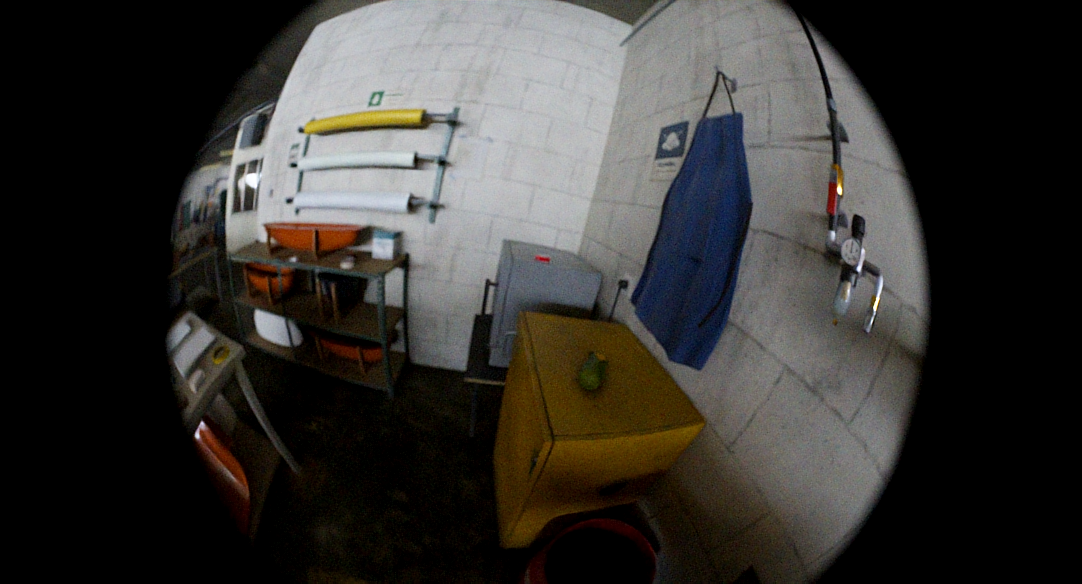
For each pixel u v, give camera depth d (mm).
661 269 724
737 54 329
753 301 464
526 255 1179
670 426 503
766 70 257
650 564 437
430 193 1414
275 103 1086
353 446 1003
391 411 1370
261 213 1005
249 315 1313
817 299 285
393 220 1427
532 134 1375
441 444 1291
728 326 536
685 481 532
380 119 984
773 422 340
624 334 936
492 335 1203
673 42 631
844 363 198
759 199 436
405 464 1068
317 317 1205
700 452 523
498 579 620
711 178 534
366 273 1112
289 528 296
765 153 385
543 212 1607
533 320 866
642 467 551
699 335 552
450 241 1572
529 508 553
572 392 564
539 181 1517
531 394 562
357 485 803
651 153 939
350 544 477
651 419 519
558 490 520
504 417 950
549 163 1476
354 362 1500
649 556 467
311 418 985
